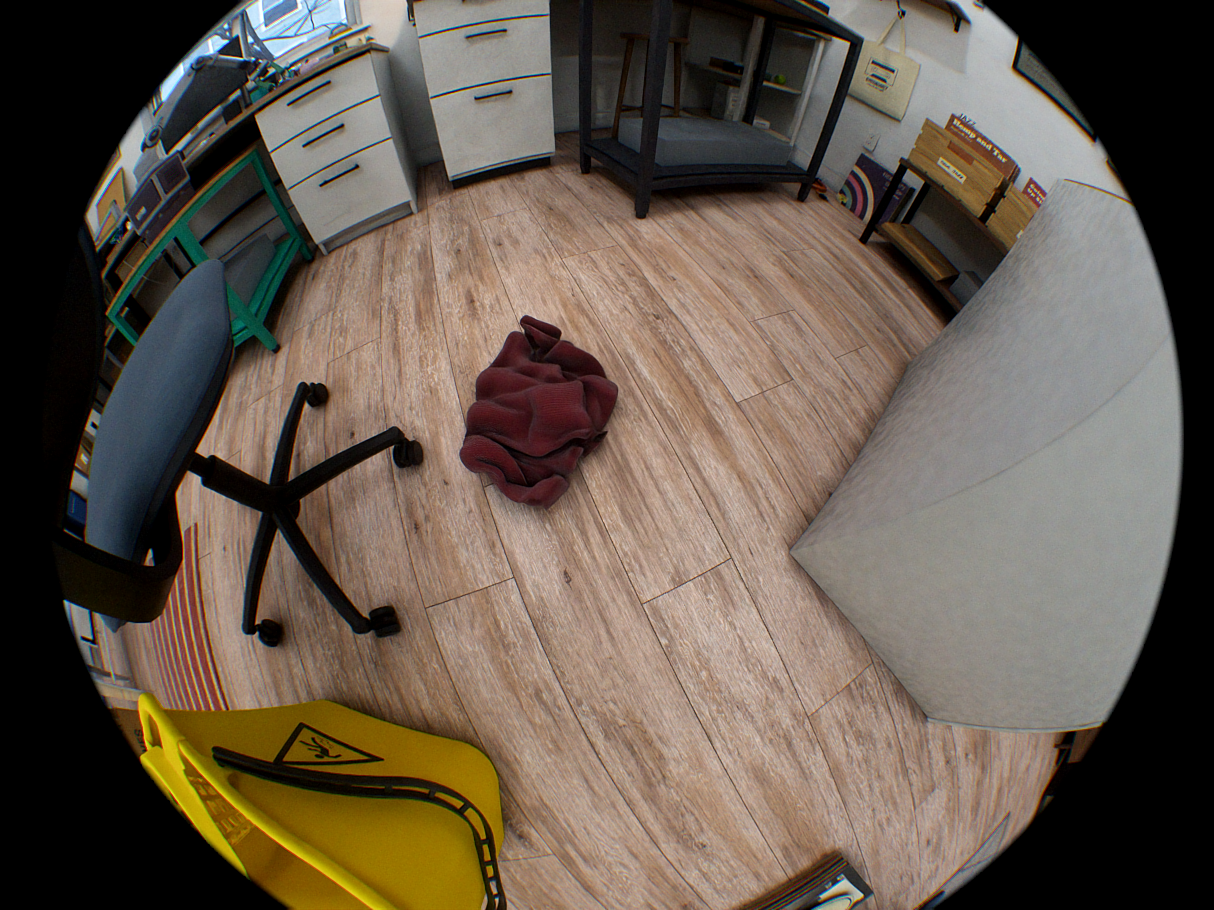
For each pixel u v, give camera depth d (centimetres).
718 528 58.5
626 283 84.1
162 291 67.3
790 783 36.4
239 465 58.1
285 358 72.9
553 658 48.3
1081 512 8.8
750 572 55.1
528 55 68.3
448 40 51.7
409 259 89.6
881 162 98.0
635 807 36.0
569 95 125.3
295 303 83.5
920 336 85.6
